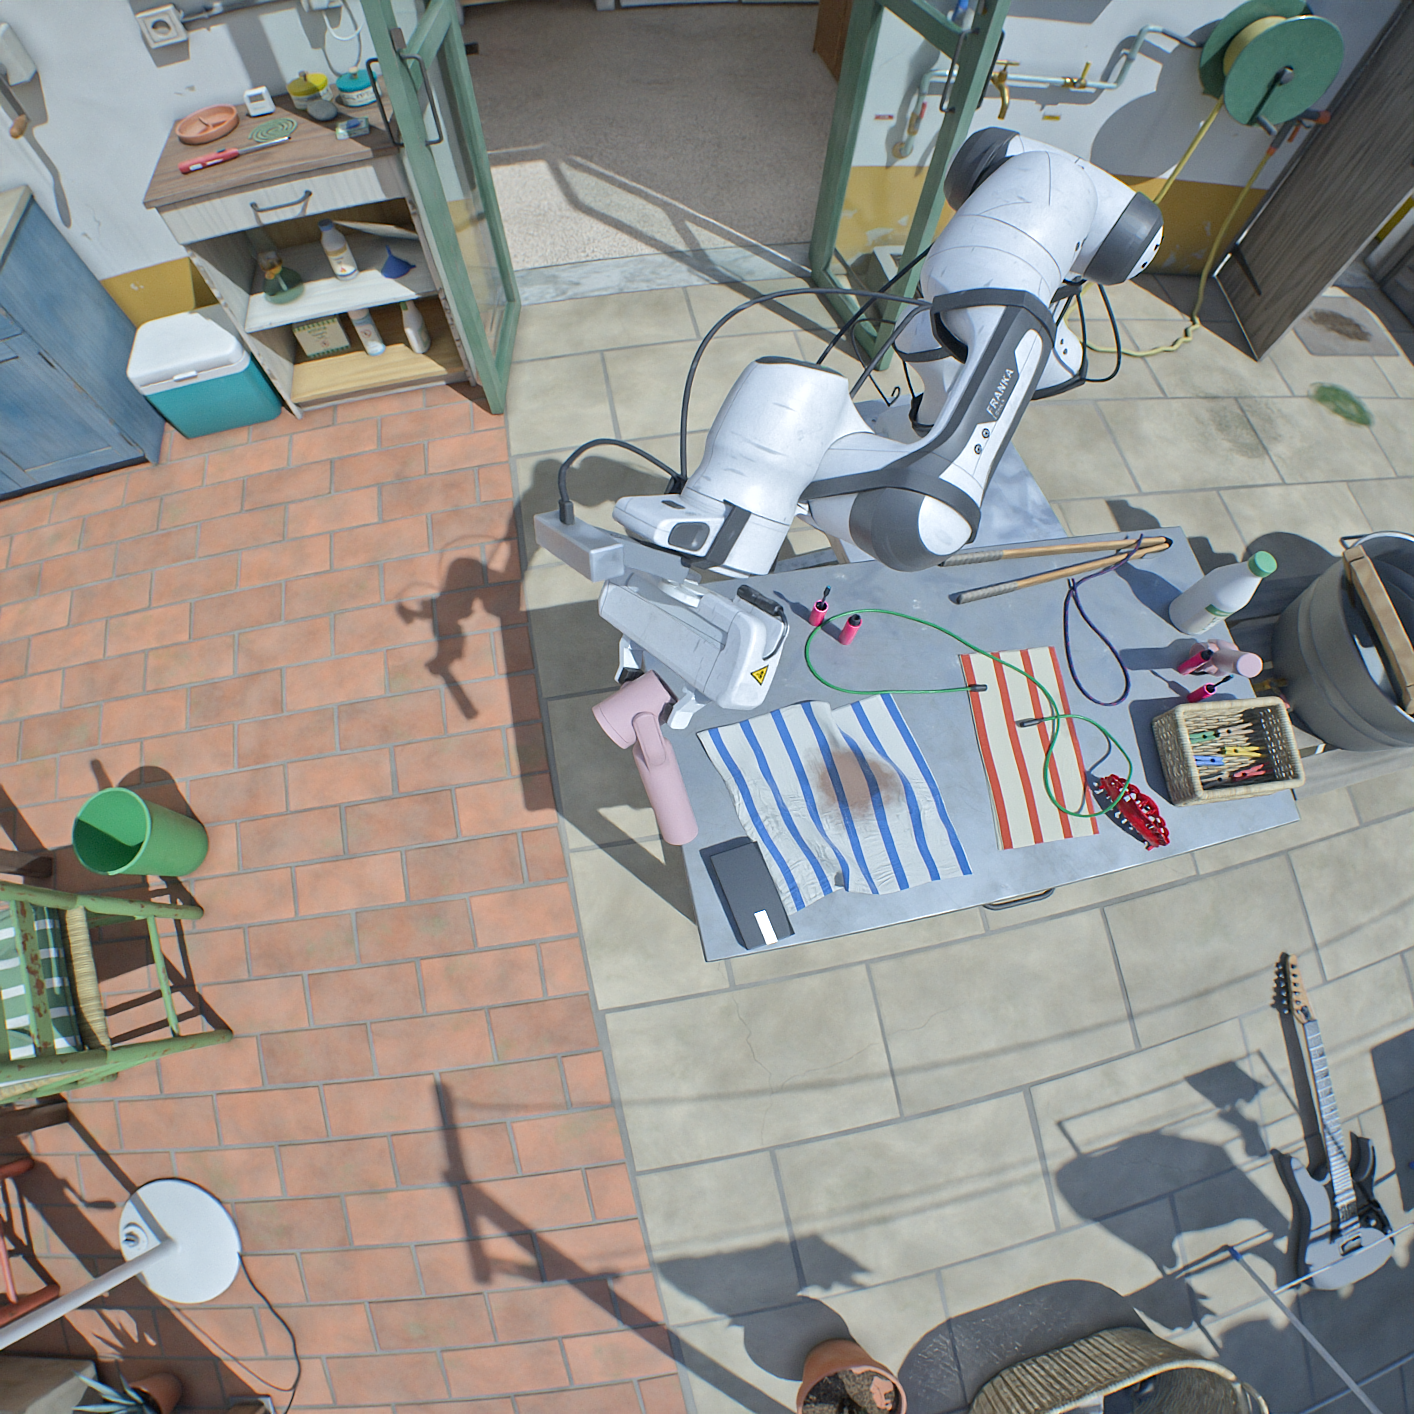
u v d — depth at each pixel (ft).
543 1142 5.118
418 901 5.647
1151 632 3.664
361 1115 5.089
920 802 3.278
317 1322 4.528
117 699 6.019
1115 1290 4.860
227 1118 4.988
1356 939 5.834
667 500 1.873
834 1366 4.173
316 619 6.345
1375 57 5.241
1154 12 4.995
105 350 5.909
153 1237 4.526
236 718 6.016
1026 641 3.606
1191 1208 5.081
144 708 5.999
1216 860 6.027
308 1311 4.551
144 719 5.967
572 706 6.197
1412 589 4.730
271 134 4.477
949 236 1.849
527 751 6.061
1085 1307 4.814
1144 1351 4.232
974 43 4.108
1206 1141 5.260
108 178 4.866
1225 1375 3.913
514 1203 4.952
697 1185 5.075
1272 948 5.796
